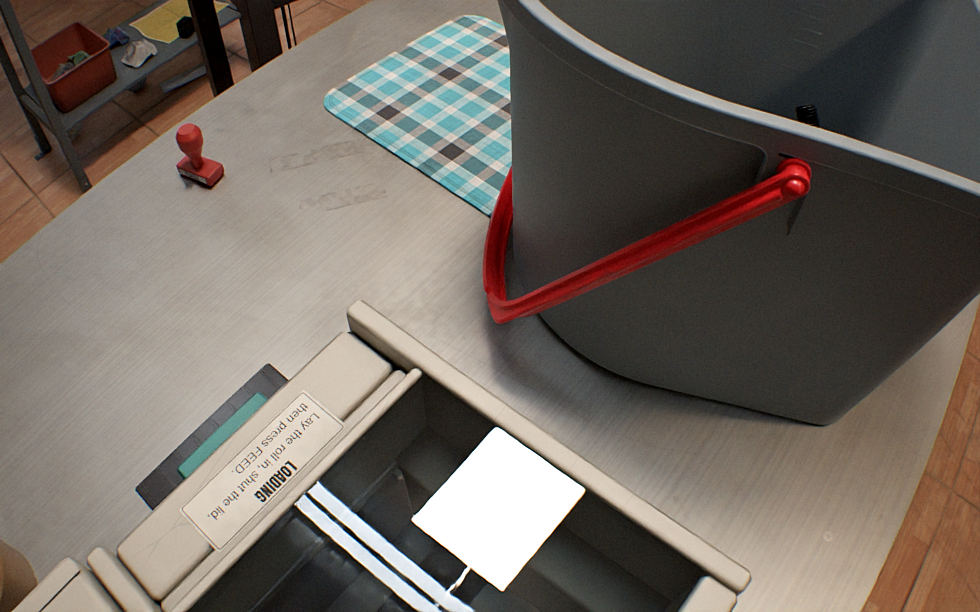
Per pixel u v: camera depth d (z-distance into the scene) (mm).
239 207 616
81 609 250
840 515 452
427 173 634
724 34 547
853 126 570
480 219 607
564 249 450
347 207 615
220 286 566
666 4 536
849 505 456
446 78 716
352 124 674
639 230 386
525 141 429
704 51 566
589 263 438
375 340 351
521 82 399
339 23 788
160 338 536
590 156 370
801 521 452
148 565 287
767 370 452
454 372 334
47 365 519
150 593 281
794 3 502
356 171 641
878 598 1193
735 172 324
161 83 2092
